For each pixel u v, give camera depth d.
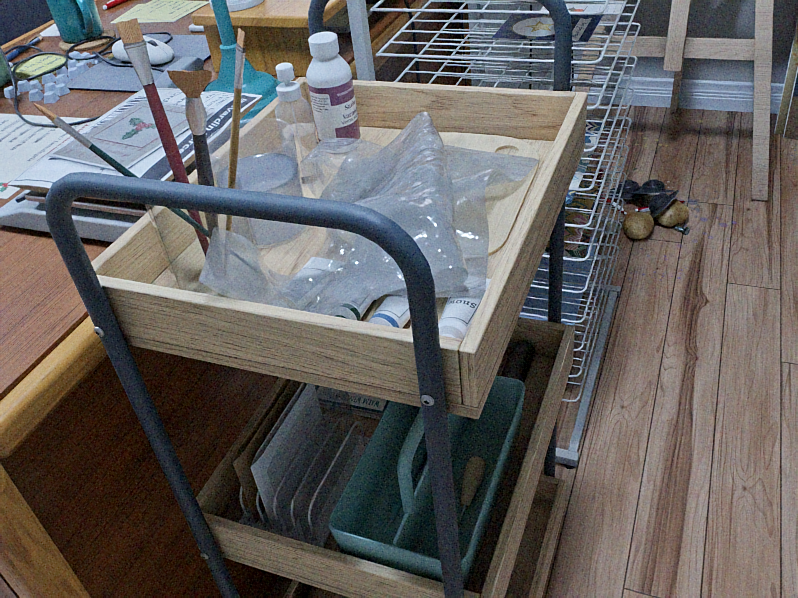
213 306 0.577
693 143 2.315
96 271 0.634
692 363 1.590
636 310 1.741
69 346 0.678
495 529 0.836
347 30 1.246
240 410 1.049
